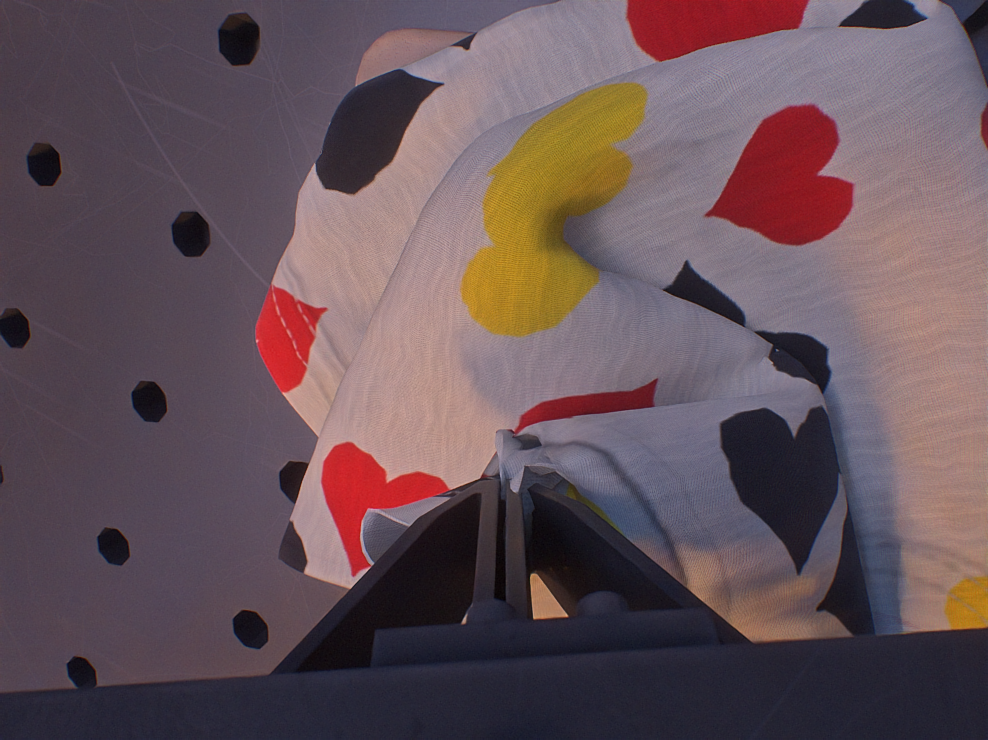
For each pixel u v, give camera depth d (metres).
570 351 0.134
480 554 0.088
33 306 0.222
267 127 0.187
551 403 0.143
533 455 0.117
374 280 0.162
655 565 0.091
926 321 0.140
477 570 0.084
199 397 0.210
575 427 0.120
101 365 0.219
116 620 0.236
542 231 0.123
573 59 0.142
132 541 0.228
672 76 0.122
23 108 0.210
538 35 0.144
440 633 0.051
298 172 0.187
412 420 0.152
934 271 0.136
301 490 0.171
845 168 0.127
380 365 0.149
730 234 0.137
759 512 0.126
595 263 0.139
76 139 0.206
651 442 0.118
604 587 0.100
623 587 0.096
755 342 0.145
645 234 0.136
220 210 0.196
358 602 0.090
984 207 0.128
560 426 0.122
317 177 0.157
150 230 0.204
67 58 0.202
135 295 0.210
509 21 0.148
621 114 0.121
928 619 0.155
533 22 0.145
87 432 0.225
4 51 0.208
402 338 0.143
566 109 0.125
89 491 0.230
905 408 0.147
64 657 0.247
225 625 0.223
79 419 0.225
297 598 0.212
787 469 0.130
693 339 0.139
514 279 0.125
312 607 0.211
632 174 0.127
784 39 0.121
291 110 0.184
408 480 0.159
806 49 0.119
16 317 0.233
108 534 0.236
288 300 0.164
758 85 0.120
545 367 0.137
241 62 0.194
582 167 0.122
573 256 0.126
